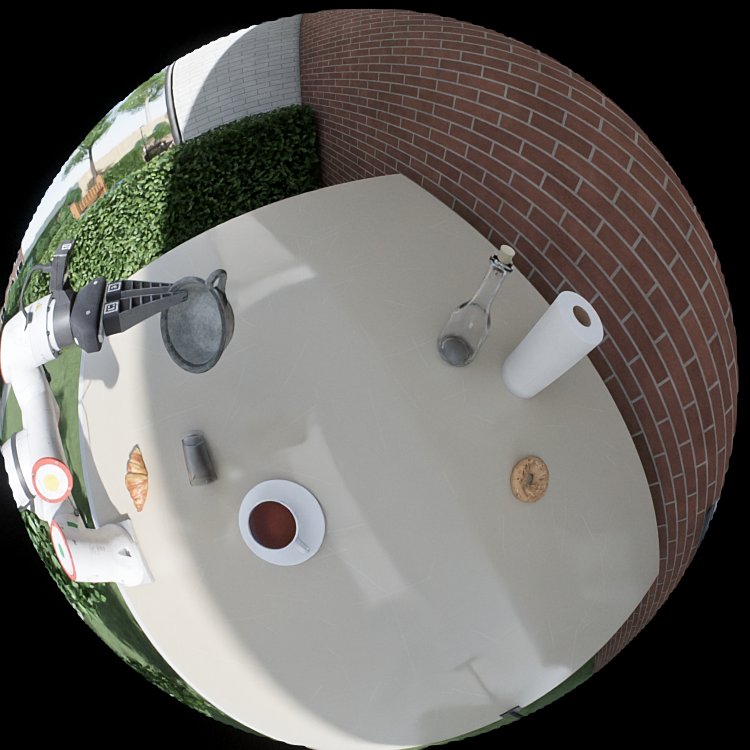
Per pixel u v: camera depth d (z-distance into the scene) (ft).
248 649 0.963
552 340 1.188
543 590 1.142
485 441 1.576
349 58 2.257
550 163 1.549
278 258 2.165
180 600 1.053
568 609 1.028
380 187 2.725
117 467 1.383
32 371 0.409
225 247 2.259
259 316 1.908
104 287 0.691
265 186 5.794
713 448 0.625
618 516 1.295
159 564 1.144
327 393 1.681
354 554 1.305
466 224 2.465
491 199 2.523
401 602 1.182
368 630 1.099
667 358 1.295
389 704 0.775
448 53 1.166
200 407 1.615
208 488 1.409
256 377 1.712
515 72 0.878
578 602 1.037
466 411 1.653
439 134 2.476
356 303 1.963
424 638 1.066
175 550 1.211
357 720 0.656
